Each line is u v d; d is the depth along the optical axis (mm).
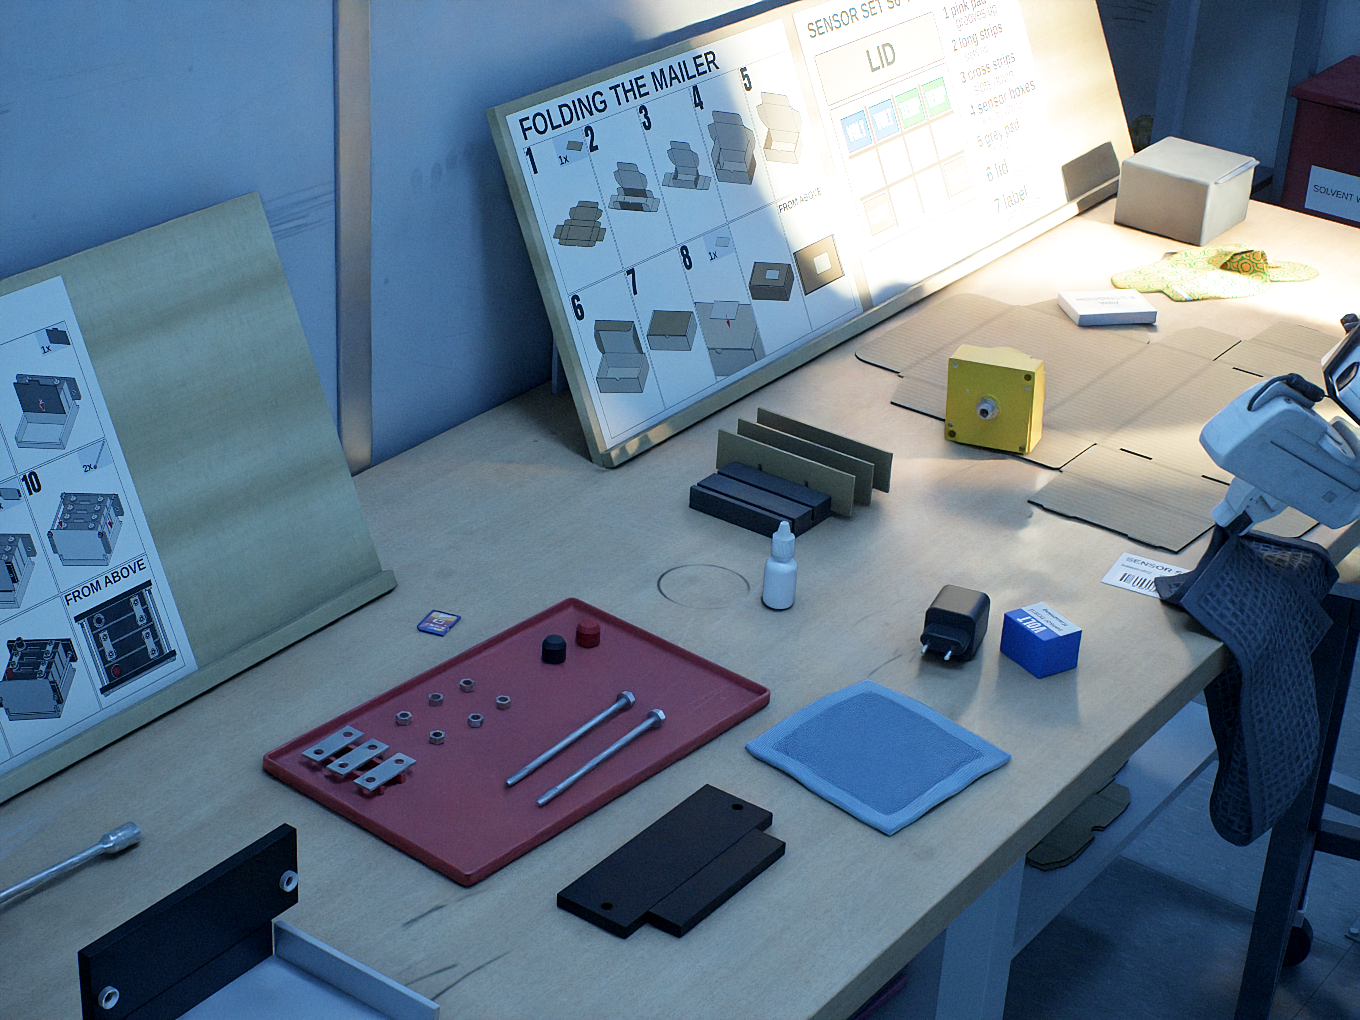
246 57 1863
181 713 1758
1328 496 1981
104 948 1376
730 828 1649
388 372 2124
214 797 1667
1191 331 2483
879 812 1685
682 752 1737
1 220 1714
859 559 2019
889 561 2019
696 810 1666
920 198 2551
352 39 1948
